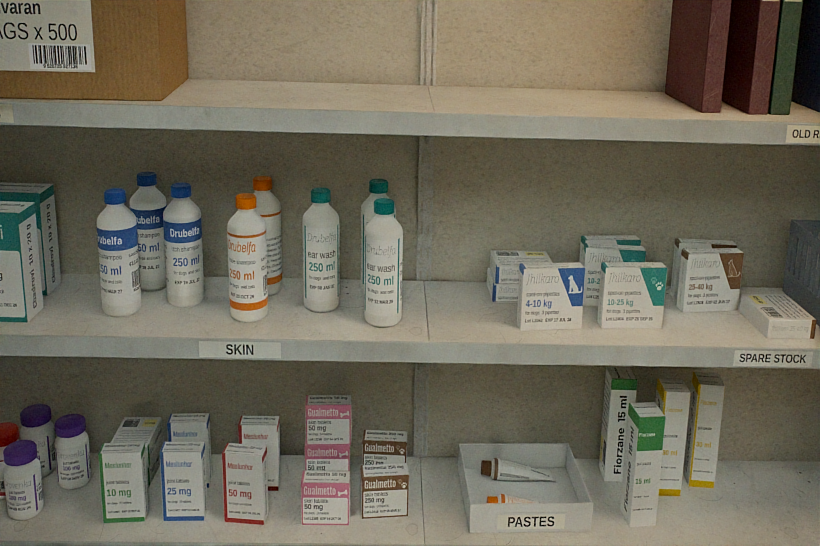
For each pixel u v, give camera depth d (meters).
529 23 1.388
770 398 1.553
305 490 1.339
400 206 1.451
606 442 1.477
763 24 1.204
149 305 1.334
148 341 1.226
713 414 1.449
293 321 1.295
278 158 1.426
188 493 1.343
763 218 1.475
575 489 1.448
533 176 1.446
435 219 1.458
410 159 1.433
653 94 1.379
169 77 1.230
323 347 1.236
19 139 1.407
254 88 1.311
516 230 1.467
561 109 1.224
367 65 1.396
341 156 1.429
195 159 1.423
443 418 1.544
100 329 1.248
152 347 1.228
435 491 1.448
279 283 1.391
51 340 1.221
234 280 1.271
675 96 1.336
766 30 1.206
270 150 1.423
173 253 1.307
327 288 1.317
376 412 1.537
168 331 1.249
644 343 1.261
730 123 1.177
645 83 1.415
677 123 1.175
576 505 1.348
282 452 1.550
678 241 1.410
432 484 1.466
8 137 1.405
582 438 1.561
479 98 1.290
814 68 1.282
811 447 1.579
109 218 1.255
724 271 1.368
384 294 1.267
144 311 1.312
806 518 1.410
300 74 1.396
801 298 1.399
